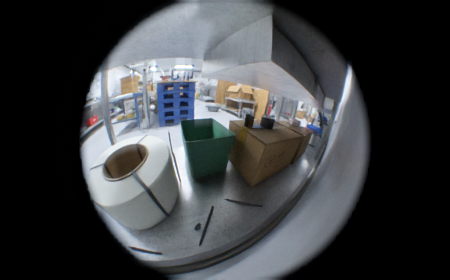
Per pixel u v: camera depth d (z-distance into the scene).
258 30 0.115
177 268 0.136
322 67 0.173
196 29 0.152
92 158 0.405
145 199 0.156
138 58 0.235
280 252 0.071
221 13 0.090
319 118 1.372
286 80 0.225
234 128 0.469
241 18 0.103
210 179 0.427
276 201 0.336
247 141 0.391
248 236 0.335
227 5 0.063
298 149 0.512
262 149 0.320
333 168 0.166
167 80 1.132
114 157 0.221
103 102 0.209
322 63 0.151
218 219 0.267
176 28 0.128
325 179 0.192
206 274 0.091
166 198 0.232
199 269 0.152
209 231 0.224
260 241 0.257
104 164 0.154
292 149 0.448
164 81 1.075
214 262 0.200
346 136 0.146
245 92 2.128
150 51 0.219
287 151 0.422
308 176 0.725
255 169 0.362
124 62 0.199
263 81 0.354
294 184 0.416
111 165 0.198
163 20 0.076
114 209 0.084
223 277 0.060
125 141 0.301
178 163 0.487
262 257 0.092
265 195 0.367
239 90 2.176
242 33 0.154
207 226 0.234
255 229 0.368
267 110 2.203
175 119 1.480
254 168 0.367
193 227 0.227
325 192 0.123
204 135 0.604
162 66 4.358
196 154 0.342
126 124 1.408
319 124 1.312
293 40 0.128
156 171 0.215
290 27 0.084
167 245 0.147
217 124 0.530
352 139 0.089
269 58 0.127
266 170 0.399
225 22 0.125
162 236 0.167
